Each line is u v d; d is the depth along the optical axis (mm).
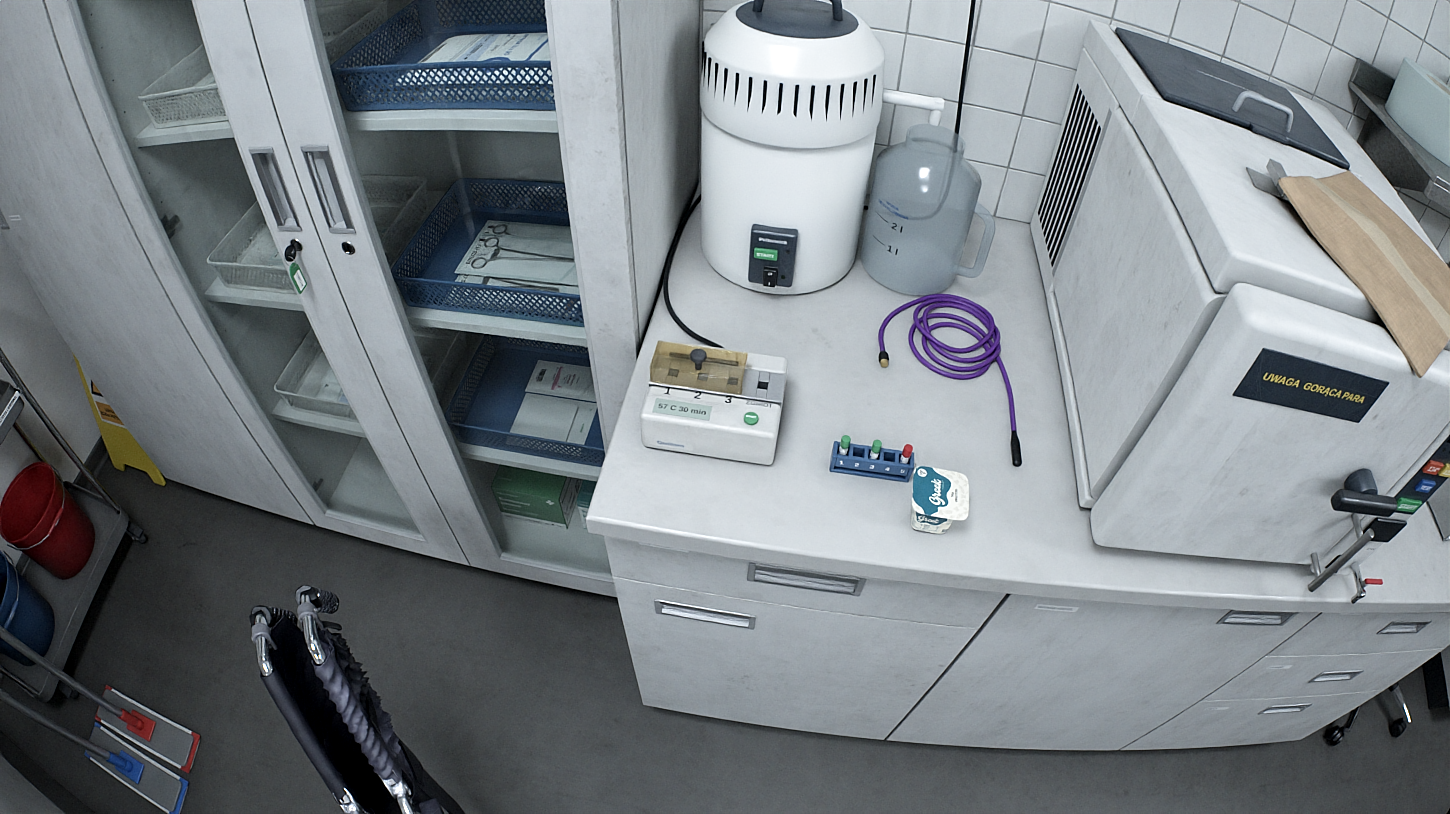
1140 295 686
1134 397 680
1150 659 942
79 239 990
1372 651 866
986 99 1012
